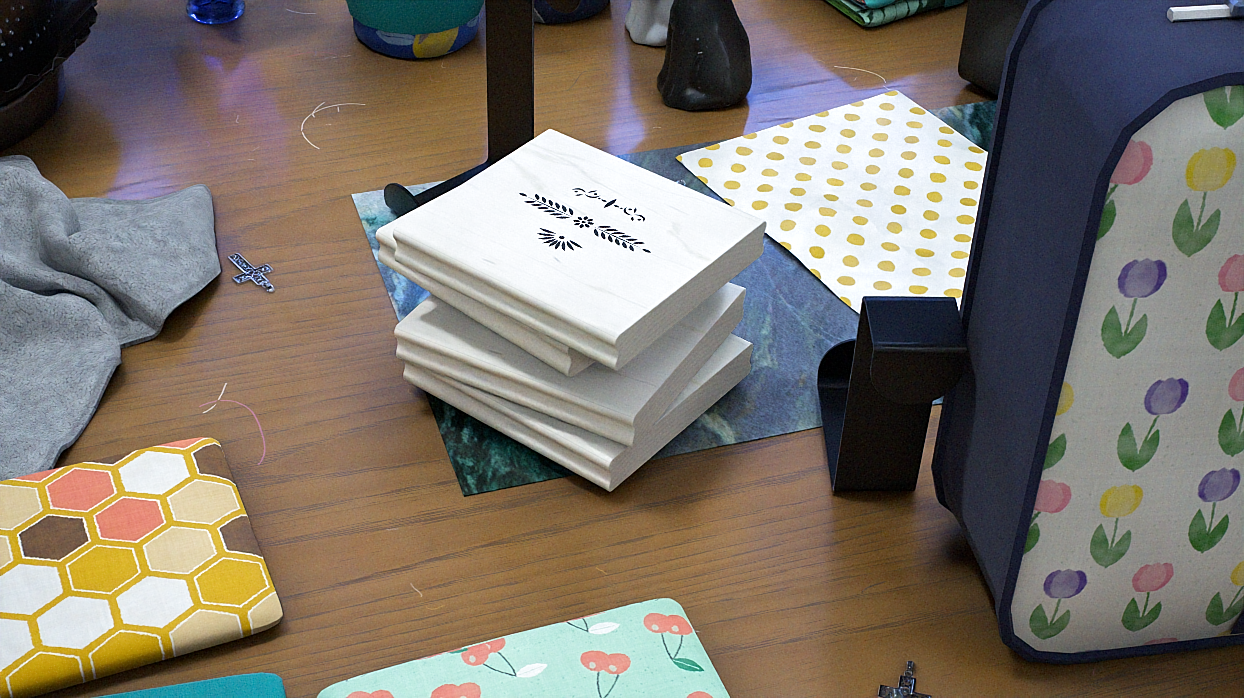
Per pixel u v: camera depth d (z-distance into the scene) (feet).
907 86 3.247
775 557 2.293
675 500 2.371
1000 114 1.950
